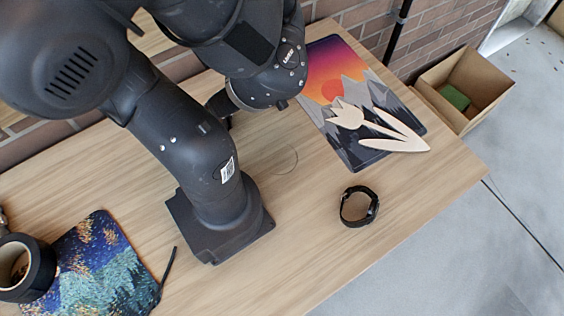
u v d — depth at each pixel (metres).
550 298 1.280
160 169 0.611
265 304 0.500
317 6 0.804
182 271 0.522
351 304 1.284
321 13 0.834
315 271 0.526
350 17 0.916
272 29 0.260
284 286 0.514
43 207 0.569
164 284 0.511
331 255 0.538
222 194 0.389
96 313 0.481
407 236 0.555
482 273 1.340
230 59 0.255
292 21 0.347
